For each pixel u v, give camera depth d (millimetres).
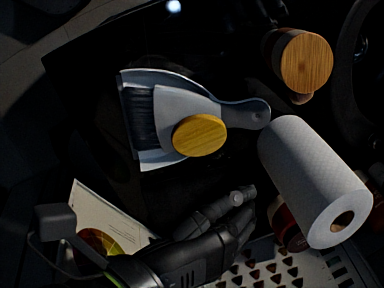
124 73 428
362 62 687
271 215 605
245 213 245
